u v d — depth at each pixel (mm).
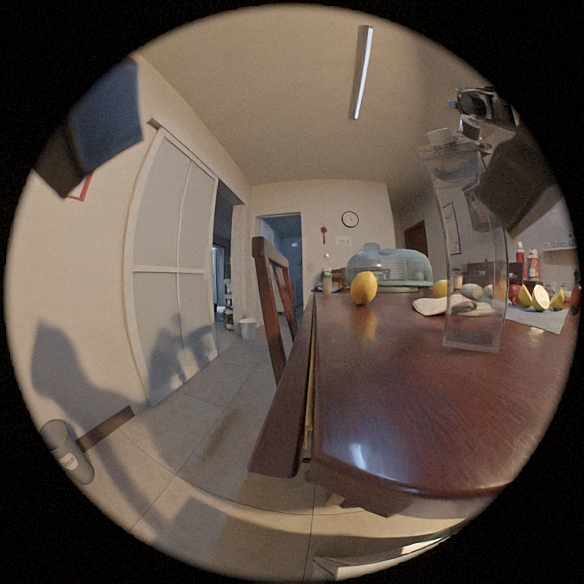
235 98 783
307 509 242
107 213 461
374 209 2472
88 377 316
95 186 308
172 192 936
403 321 196
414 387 64
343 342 145
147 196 709
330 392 75
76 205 227
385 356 107
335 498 238
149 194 720
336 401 67
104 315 512
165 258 987
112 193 450
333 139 1507
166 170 799
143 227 741
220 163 1584
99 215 407
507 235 661
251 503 261
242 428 719
